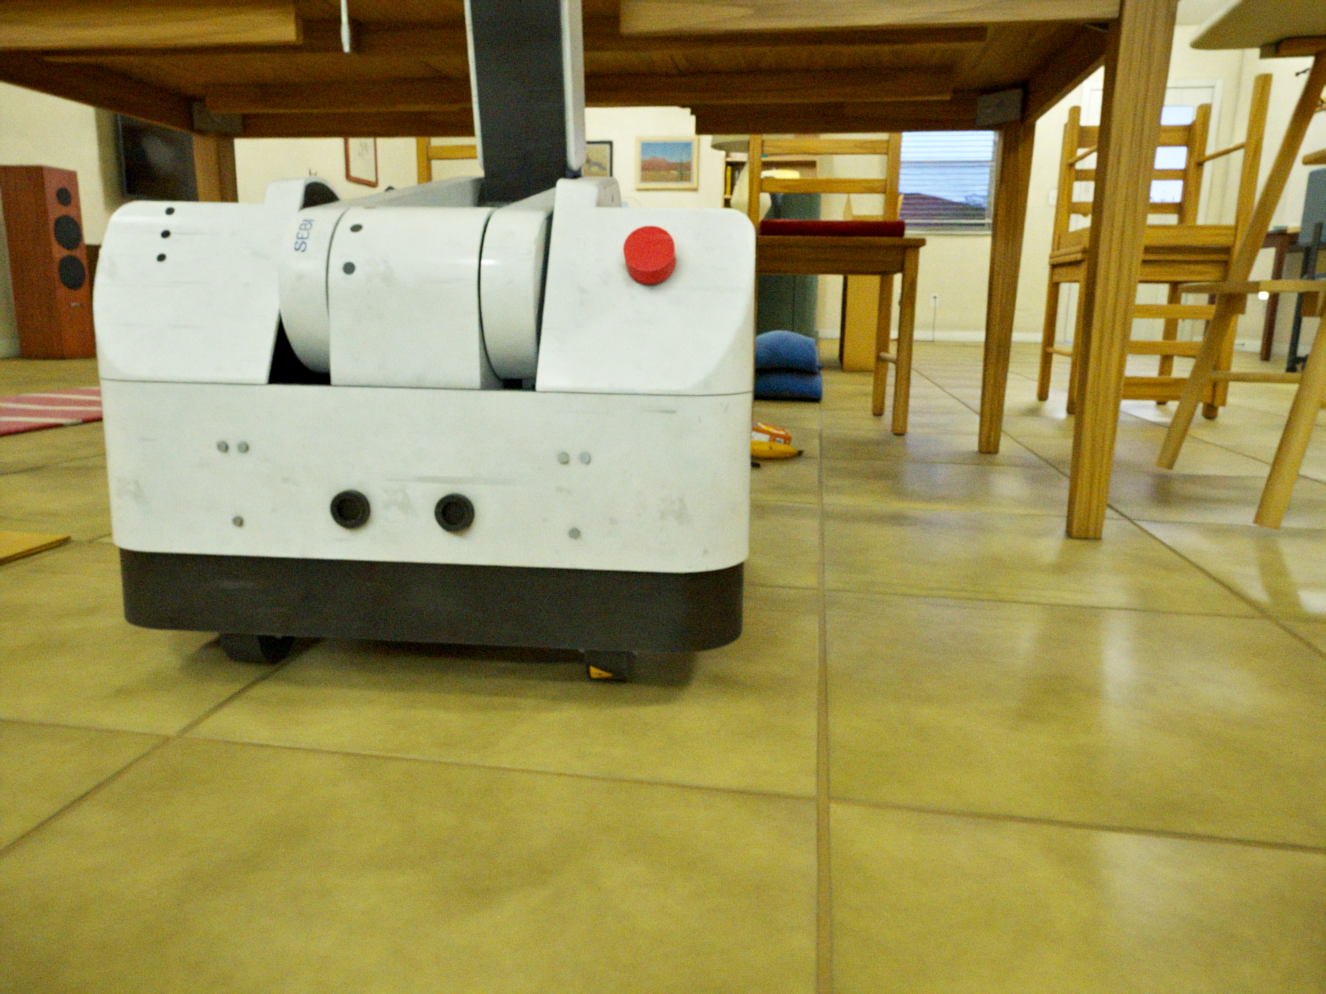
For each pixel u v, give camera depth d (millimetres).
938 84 1717
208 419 709
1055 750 670
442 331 694
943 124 1918
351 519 711
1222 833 569
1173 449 1752
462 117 2073
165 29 1353
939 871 525
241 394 703
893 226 2186
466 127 2076
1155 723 717
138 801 583
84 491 1472
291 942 459
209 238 740
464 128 2077
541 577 713
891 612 962
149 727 681
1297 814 592
